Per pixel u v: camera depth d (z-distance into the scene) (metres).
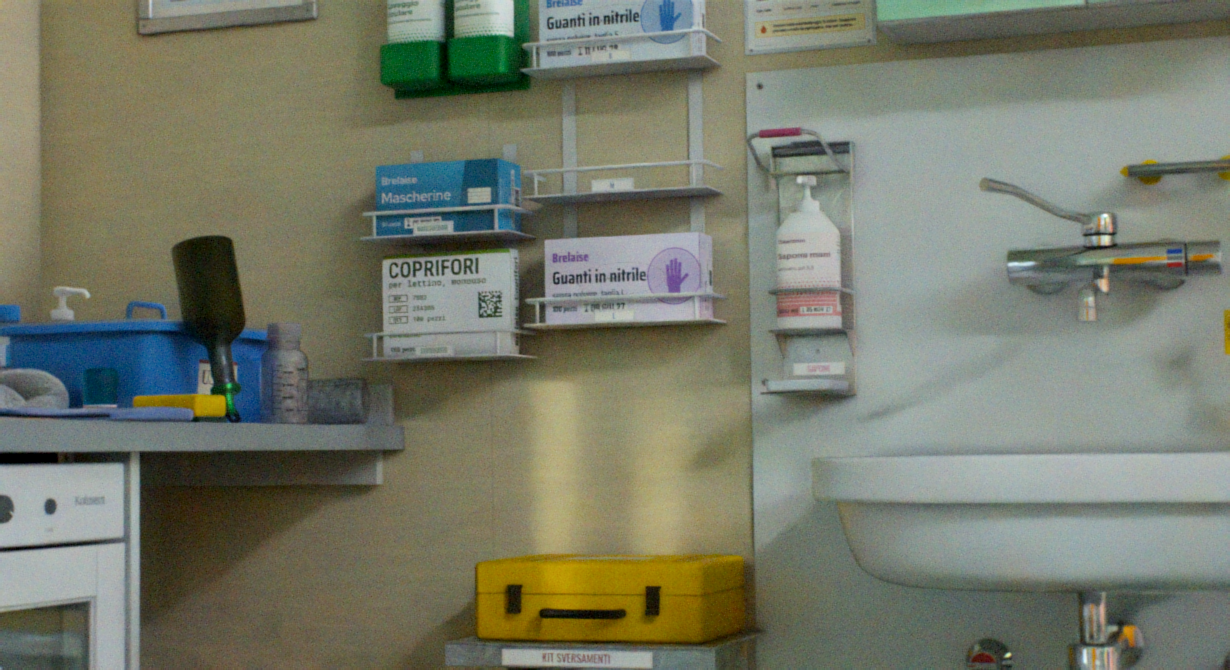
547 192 2.888
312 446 2.675
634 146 2.847
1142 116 2.611
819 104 2.755
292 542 2.995
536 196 2.800
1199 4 2.493
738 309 2.784
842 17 2.752
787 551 2.738
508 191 2.845
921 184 2.703
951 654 2.657
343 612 2.961
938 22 2.580
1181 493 2.122
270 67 3.049
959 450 2.667
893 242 2.711
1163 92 2.603
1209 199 2.577
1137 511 2.154
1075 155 2.637
